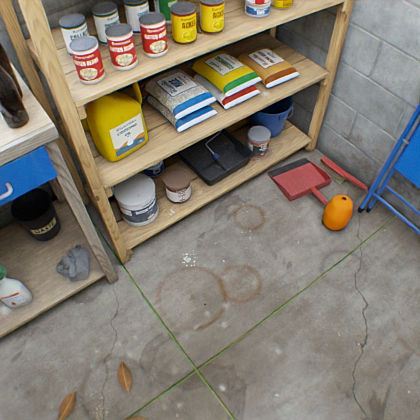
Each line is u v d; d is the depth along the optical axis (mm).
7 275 1554
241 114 1506
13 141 895
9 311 1461
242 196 1924
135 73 1077
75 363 1449
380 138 1710
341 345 1486
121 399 1373
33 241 1652
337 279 1656
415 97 1450
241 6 1315
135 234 1679
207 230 1809
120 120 1243
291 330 1526
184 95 1394
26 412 1333
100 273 1563
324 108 1861
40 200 1644
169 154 1393
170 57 1122
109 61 1116
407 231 1797
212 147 1936
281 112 2039
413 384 1384
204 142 1948
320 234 1792
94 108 1192
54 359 1457
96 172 1226
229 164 1910
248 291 1629
